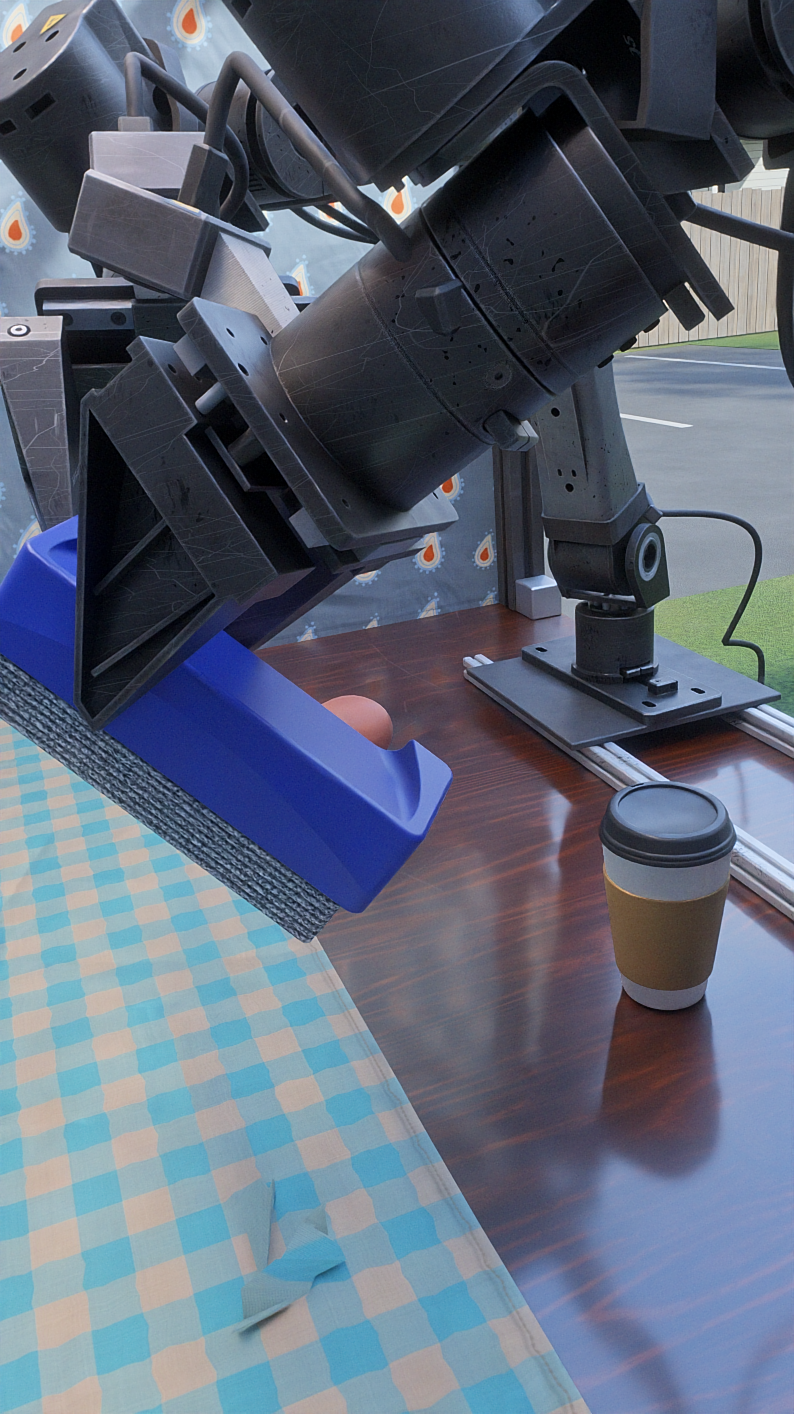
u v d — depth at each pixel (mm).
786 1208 440
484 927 640
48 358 391
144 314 410
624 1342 392
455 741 888
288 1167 479
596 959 603
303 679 1051
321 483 271
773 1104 492
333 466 285
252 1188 464
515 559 1175
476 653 1080
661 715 822
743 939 609
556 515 826
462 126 247
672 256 264
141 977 620
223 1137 499
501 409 285
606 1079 516
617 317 271
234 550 276
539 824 749
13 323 400
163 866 735
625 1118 492
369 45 238
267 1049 554
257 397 268
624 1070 520
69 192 436
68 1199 473
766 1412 364
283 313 311
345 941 638
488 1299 411
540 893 669
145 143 364
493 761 848
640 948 540
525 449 308
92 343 431
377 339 275
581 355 278
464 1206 452
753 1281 410
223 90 310
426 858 719
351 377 279
